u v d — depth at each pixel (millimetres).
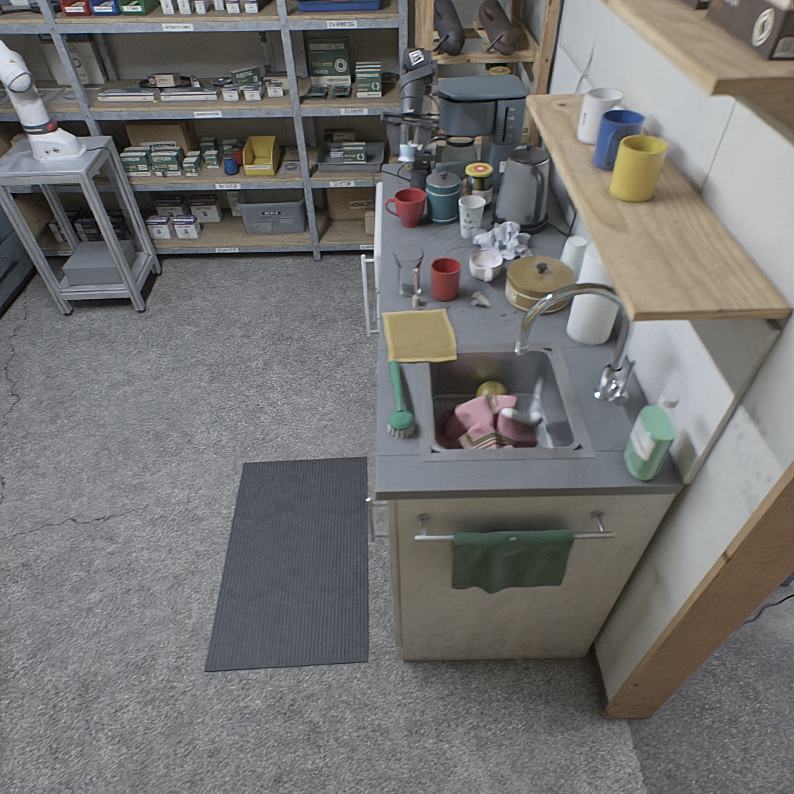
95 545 2048
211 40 2954
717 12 738
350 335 2862
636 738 1593
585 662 1735
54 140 2516
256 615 1850
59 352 2806
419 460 1157
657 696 1490
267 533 2063
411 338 1425
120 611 1874
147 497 2190
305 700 1674
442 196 1760
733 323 933
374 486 2206
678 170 1124
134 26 2510
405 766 1554
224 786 1530
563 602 1472
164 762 1572
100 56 3001
